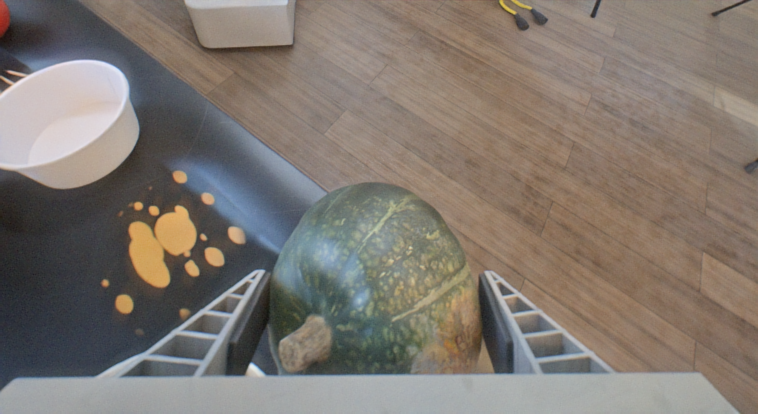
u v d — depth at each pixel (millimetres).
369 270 116
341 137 1359
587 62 1722
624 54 1779
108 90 370
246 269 300
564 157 1388
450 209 1225
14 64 406
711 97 1650
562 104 1549
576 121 1500
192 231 314
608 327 1049
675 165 1409
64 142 348
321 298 121
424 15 1831
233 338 105
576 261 1155
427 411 61
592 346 1017
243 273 298
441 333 111
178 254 303
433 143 1377
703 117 1572
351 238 123
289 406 61
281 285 129
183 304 282
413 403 63
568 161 1379
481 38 1762
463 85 1567
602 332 1040
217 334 109
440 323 112
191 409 60
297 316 124
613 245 1197
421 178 1285
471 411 61
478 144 1391
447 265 122
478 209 1233
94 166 321
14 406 60
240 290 125
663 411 63
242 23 1470
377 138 1370
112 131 319
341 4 1828
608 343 1025
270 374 260
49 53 419
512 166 1345
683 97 1635
